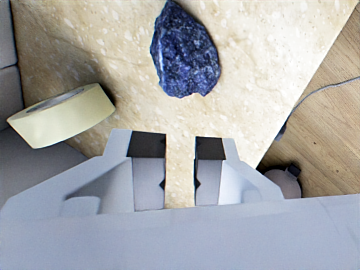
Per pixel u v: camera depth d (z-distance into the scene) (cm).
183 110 20.6
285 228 6.0
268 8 15.6
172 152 23.3
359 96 95.8
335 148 110.3
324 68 91.8
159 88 19.8
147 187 7.6
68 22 17.9
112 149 6.9
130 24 17.3
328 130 105.8
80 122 17.7
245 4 15.7
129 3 16.6
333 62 90.2
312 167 117.9
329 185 122.6
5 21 17.8
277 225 6.0
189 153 23.1
